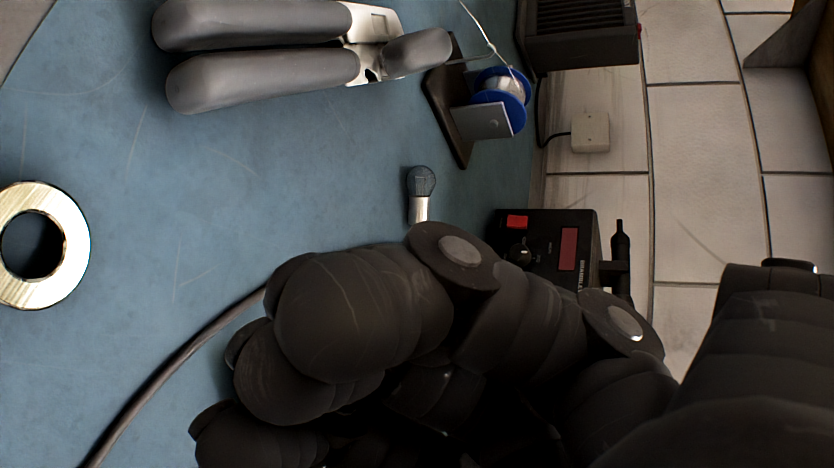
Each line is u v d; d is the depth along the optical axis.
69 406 0.112
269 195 0.200
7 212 0.088
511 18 0.584
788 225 0.525
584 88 0.794
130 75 0.133
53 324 0.110
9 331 0.096
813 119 0.547
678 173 0.646
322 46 0.229
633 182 0.681
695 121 0.660
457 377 0.061
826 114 0.510
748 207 0.568
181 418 0.153
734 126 0.620
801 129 0.555
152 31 0.127
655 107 0.707
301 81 0.174
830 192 0.501
